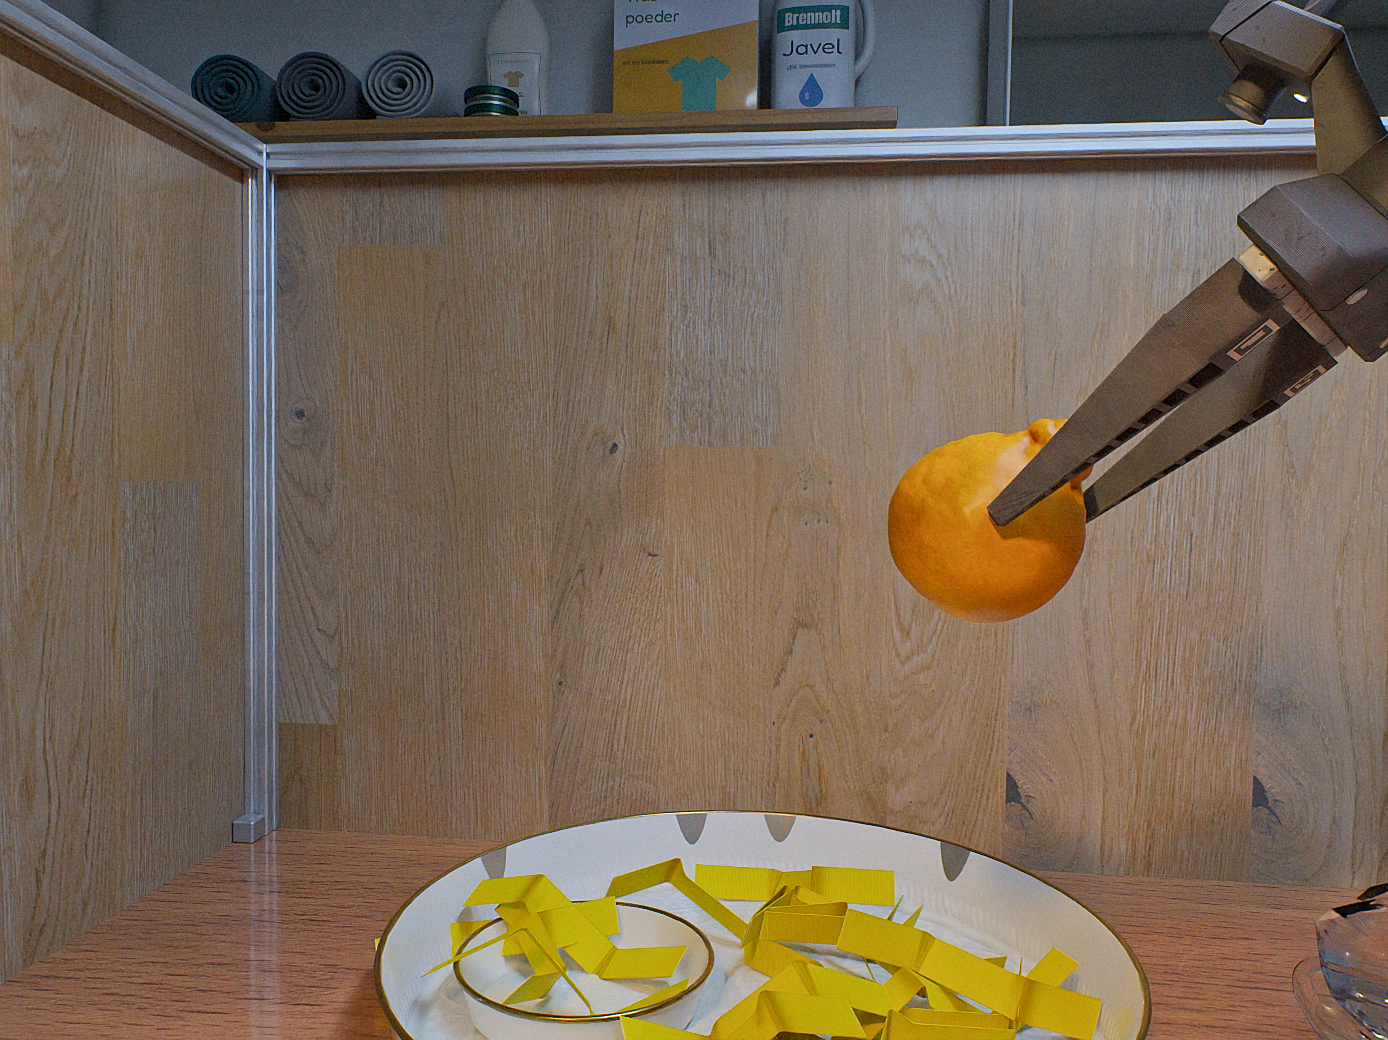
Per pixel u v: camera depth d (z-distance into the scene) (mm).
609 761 825
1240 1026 563
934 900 698
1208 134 740
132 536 695
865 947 555
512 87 1486
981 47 1511
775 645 806
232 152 778
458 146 798
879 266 785
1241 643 766
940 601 370
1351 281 269
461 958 539
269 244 832
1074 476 330
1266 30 311
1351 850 763
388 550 839
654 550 814
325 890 730
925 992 532
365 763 849
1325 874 766
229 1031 542
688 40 1444
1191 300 290
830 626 801
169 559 736
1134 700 777
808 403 795
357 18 1615
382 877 756
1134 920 700
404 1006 543
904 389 786
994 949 649
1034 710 785
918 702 795
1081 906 597
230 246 805
